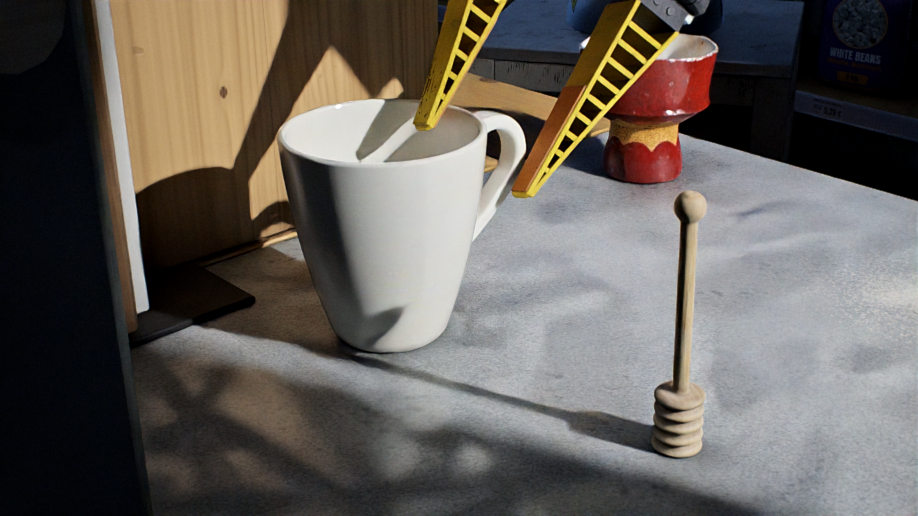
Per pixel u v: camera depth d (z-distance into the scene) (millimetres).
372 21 711
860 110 2236
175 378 563
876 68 2256
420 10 733
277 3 664
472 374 562
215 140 663
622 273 658
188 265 665
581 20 1565
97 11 548
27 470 344
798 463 494
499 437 514
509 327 604
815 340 587
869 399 538
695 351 579
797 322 604
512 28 1595
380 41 720
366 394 547
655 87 737
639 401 539
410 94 748
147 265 658
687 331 482
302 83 691
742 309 618
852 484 480
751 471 489
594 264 669
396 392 549
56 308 335
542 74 1512
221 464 499
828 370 561
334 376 562
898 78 2251
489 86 977
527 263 671
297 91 690
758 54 1464
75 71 318
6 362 330
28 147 316
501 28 1595
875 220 719
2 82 306
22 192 319
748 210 735
